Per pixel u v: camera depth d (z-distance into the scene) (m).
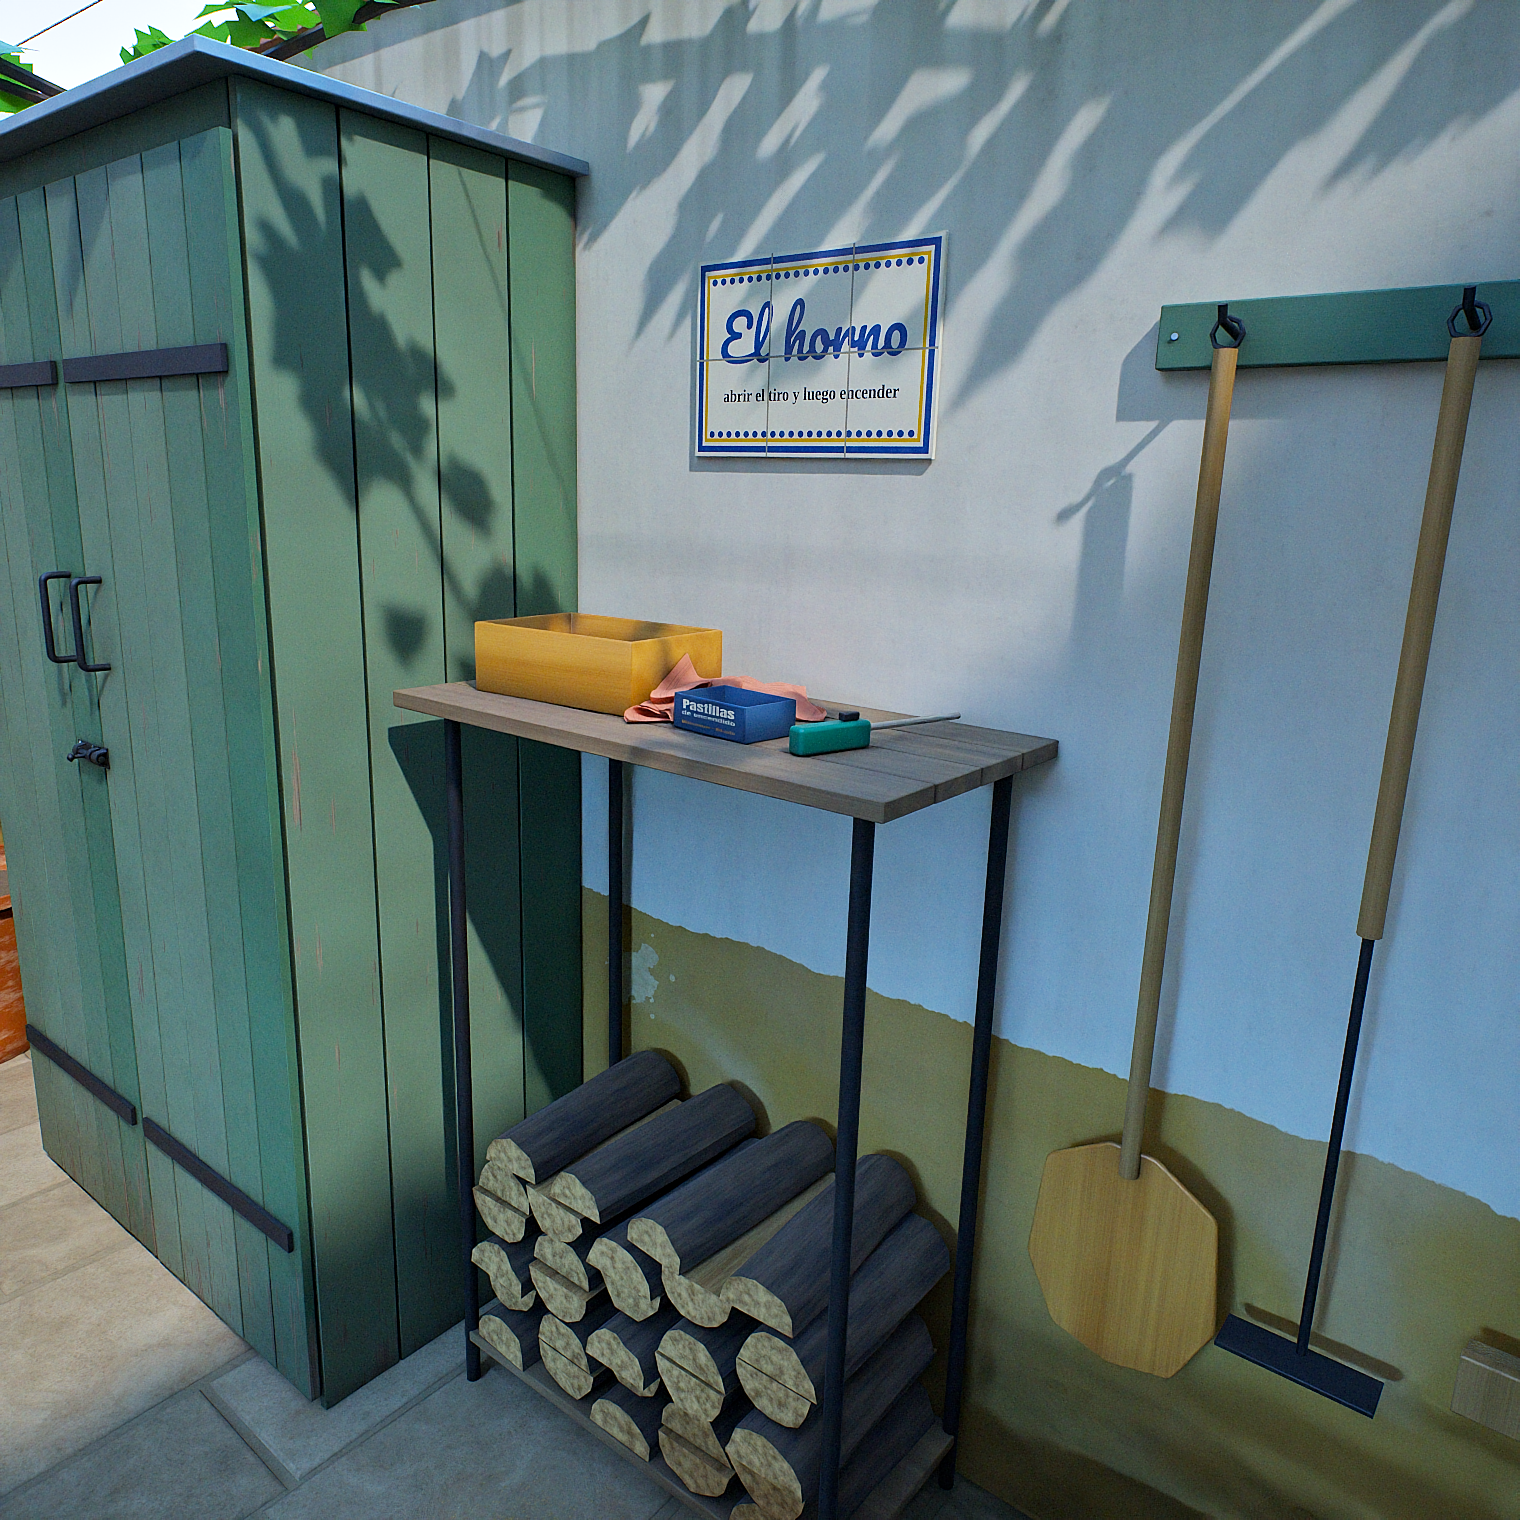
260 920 1.638
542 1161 1.697
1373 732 1.217
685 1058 1.979
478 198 1.670
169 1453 1.730
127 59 2.250
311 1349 1.777
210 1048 1.814
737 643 1.754
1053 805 1.466
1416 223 1.120
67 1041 2.228
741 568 1.725
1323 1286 1.346
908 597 1.550
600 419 1.862
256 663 1.526
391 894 1.750
